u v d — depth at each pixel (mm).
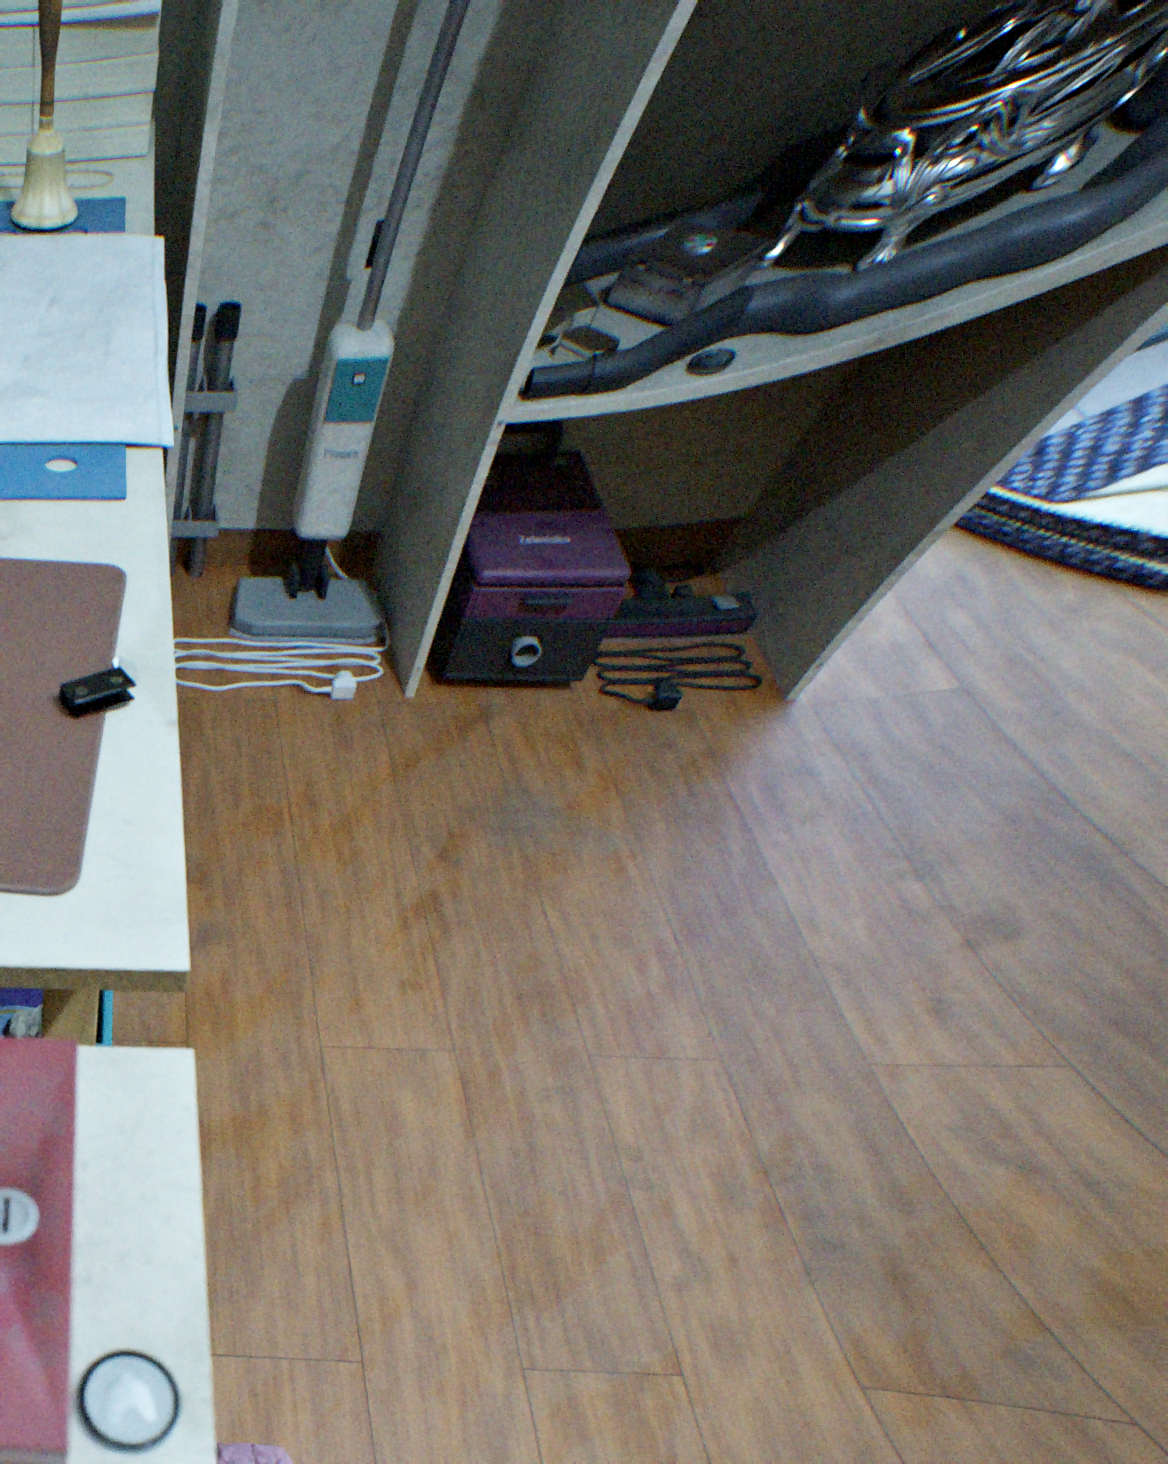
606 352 1662
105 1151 604
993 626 2052
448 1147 1483
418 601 1957
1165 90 1703
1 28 1385
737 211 1784
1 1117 516
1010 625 2047
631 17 1486
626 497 2139
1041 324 1762
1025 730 1901
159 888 717
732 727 1961
